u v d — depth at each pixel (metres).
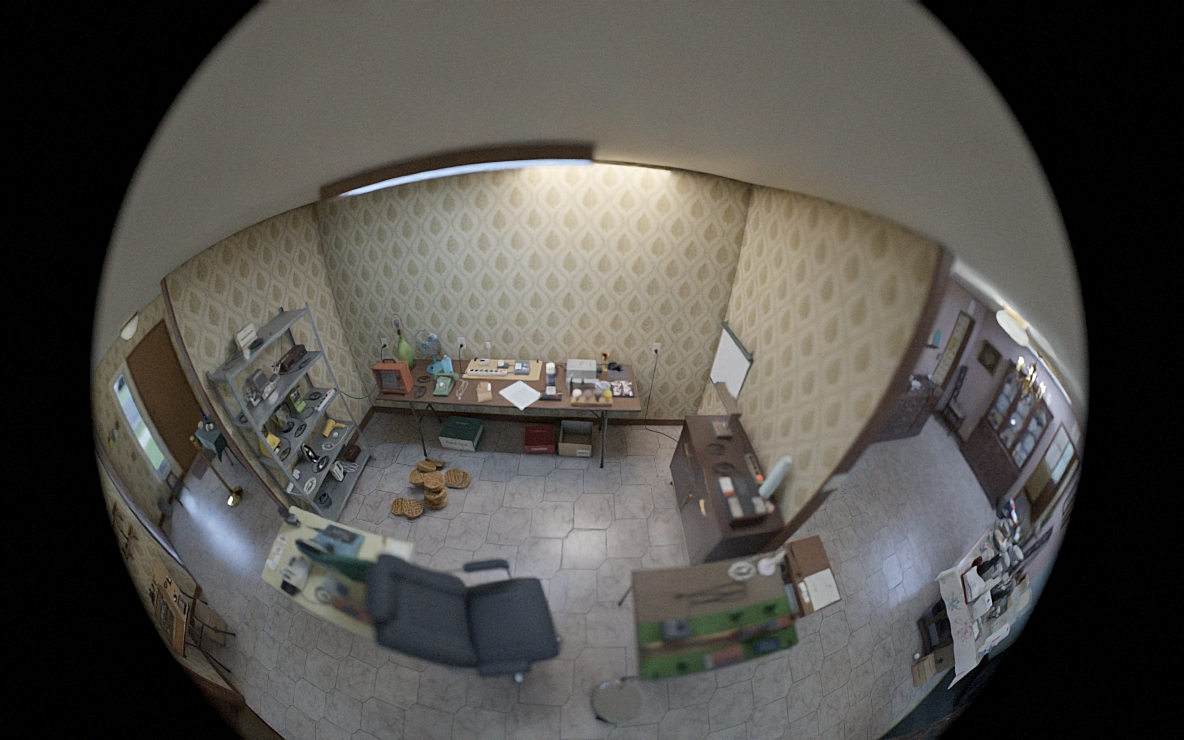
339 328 2.484
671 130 0.542
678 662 0.993
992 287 0.446
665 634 1.068
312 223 1.809
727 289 2.404
